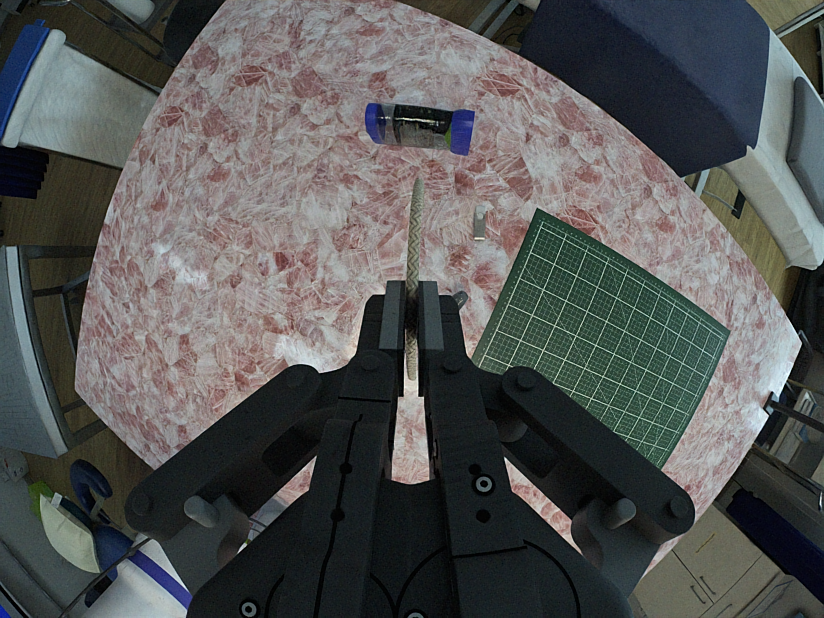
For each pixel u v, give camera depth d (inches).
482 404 2.78
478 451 2.21
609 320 21.47
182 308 22.24
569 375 22.12
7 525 40.26
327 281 21.67
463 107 19.74
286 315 22.08
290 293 21.85
